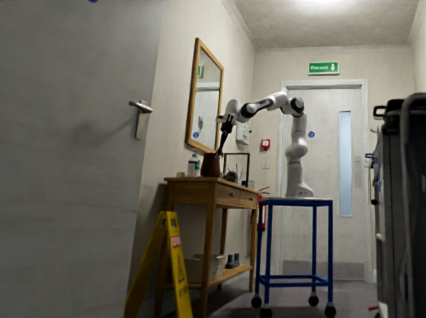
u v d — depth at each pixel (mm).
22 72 1266
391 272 1355
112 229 1586
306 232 4195
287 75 4630
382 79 4467
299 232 4204
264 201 2663
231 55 3850
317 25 4098
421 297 1103
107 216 1565
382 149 1475
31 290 1251
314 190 4303
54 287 1328
